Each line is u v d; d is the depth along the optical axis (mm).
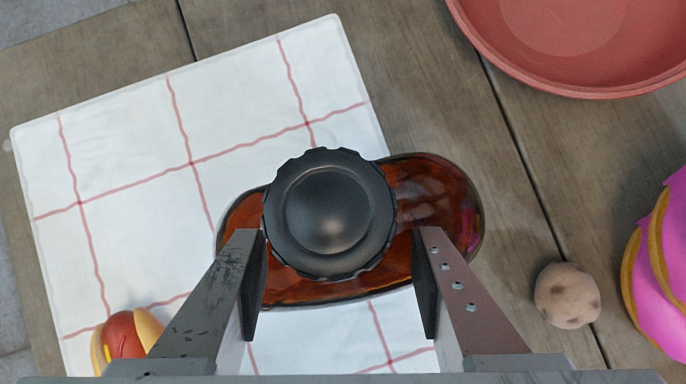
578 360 319
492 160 341
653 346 318
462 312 115
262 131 353
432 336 131
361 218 125
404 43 357
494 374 77
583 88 290
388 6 362
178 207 349
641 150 336
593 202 333
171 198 351
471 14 338
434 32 357
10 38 1267
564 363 95
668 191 275
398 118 350
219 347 104
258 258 141
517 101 346
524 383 75
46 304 346
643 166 334
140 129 359
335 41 359
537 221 333
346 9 364
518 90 347
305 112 353
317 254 125
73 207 354
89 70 370
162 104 361
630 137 338
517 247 332
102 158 358
